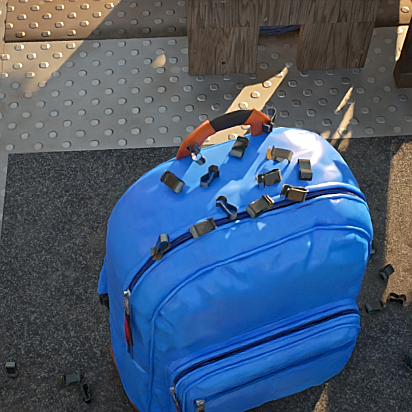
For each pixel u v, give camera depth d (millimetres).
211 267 796
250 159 845
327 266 841
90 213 1328
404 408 1141
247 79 1499
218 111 1455
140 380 1016
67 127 1433
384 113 1452
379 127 1433
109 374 1168
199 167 839
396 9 1606
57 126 1434
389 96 1475
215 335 882
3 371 1171
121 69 1514
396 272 1265
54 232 1307
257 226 805
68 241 1297
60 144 1411
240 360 924
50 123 1438
